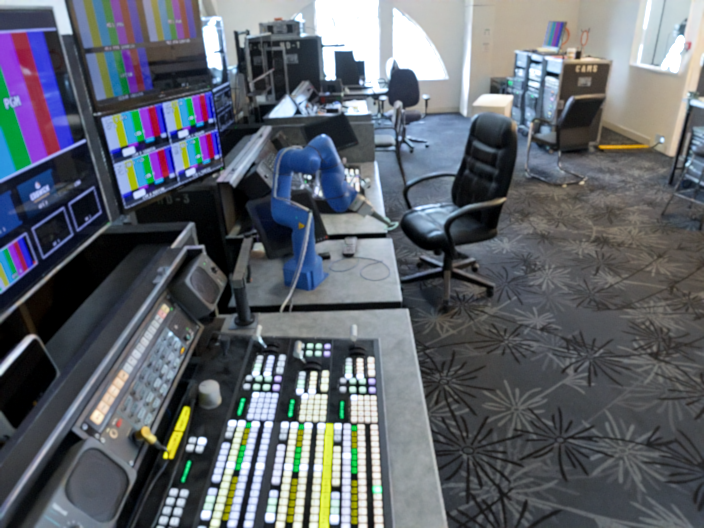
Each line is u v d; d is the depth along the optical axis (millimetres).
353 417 1109
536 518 1652
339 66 6076
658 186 4726
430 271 3044
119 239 1875
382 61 8359
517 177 5125
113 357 993
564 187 4784
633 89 6446
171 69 1882
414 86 6224
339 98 5242
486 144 2744
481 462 1882
